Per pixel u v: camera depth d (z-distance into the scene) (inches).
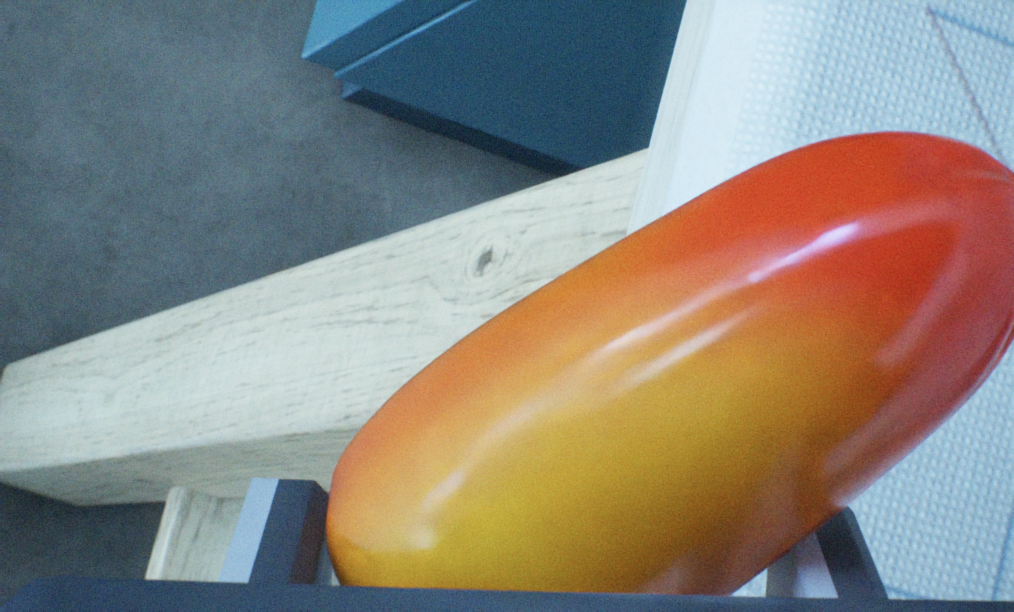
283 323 32.14
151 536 51.28
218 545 40.89
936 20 17.75
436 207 54.30
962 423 17.52
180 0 52.56
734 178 10.17
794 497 9.87
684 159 17.80
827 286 9.58
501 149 54.35
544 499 9.93
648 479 9.81
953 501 17.44
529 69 45.98
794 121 17.27
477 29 44.42
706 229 9.98
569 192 24.28
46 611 8.46
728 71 17.59
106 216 51.54
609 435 9.83
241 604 8.57
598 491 9.87
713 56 17.91
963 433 17.52
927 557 17.32
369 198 53.75
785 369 9.62
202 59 52.63
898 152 9.91
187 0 52.62
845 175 9.85
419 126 54.22
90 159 51.52
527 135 50.43
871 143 9.97
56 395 44.42
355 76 49.40
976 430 17.56
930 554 17.33
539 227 24.73
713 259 9.83
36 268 50.89
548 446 9.92
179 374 36.42
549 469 9.92
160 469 38.95
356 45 47.58
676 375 9.74
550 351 10.05
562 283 10.35
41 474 45.61
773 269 9.67
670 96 18.84
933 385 9.71
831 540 10.58
